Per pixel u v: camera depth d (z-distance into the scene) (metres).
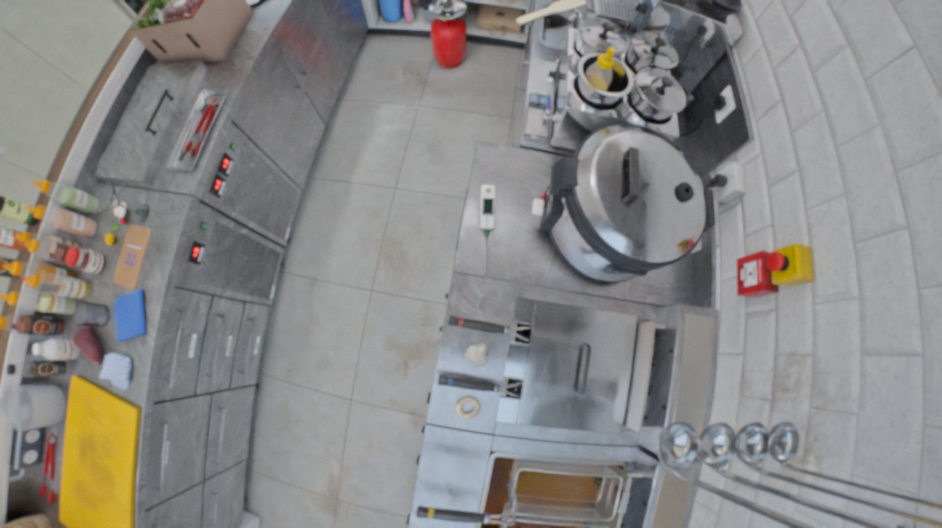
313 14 1.379
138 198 0.948
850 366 0.371
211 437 1.156
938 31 0.234
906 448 0.251
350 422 1.635
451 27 1.780
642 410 0.743
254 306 1.460
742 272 0.637
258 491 1.522
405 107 2.042
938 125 0.253
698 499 0.645
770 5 0.577
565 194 0.720
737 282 0.658
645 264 0.638
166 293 0.885
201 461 1.081
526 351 0.854
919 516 0.161
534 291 0.891
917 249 0.287
